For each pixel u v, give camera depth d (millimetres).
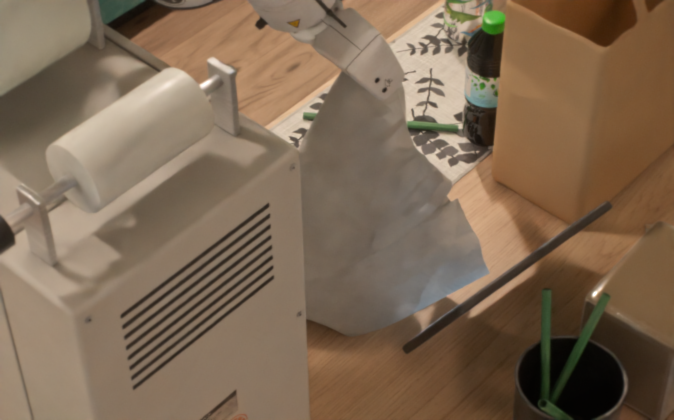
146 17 3727
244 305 1435
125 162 1255
